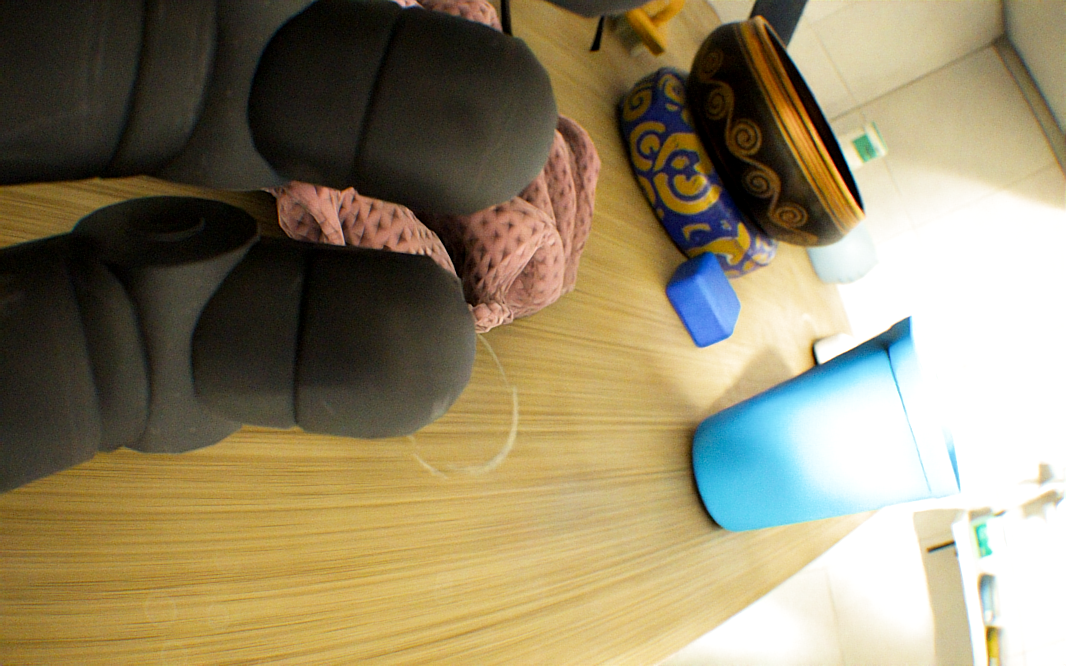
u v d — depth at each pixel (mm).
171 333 54
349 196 131
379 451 149
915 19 853
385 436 66
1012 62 881
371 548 138
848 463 217
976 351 936
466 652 146
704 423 268
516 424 190
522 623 163
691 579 234
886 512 1006
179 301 54
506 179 61
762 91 275
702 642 1186
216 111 53
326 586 125
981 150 942
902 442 203
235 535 114
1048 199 860
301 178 61
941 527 939
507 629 158
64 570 86
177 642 97
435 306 62
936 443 196
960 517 843
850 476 218
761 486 238
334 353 58
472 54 56
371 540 139
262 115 54
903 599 961
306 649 116
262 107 54
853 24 861
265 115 54
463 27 57
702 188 305
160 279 52
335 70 53
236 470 120
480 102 56
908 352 202
